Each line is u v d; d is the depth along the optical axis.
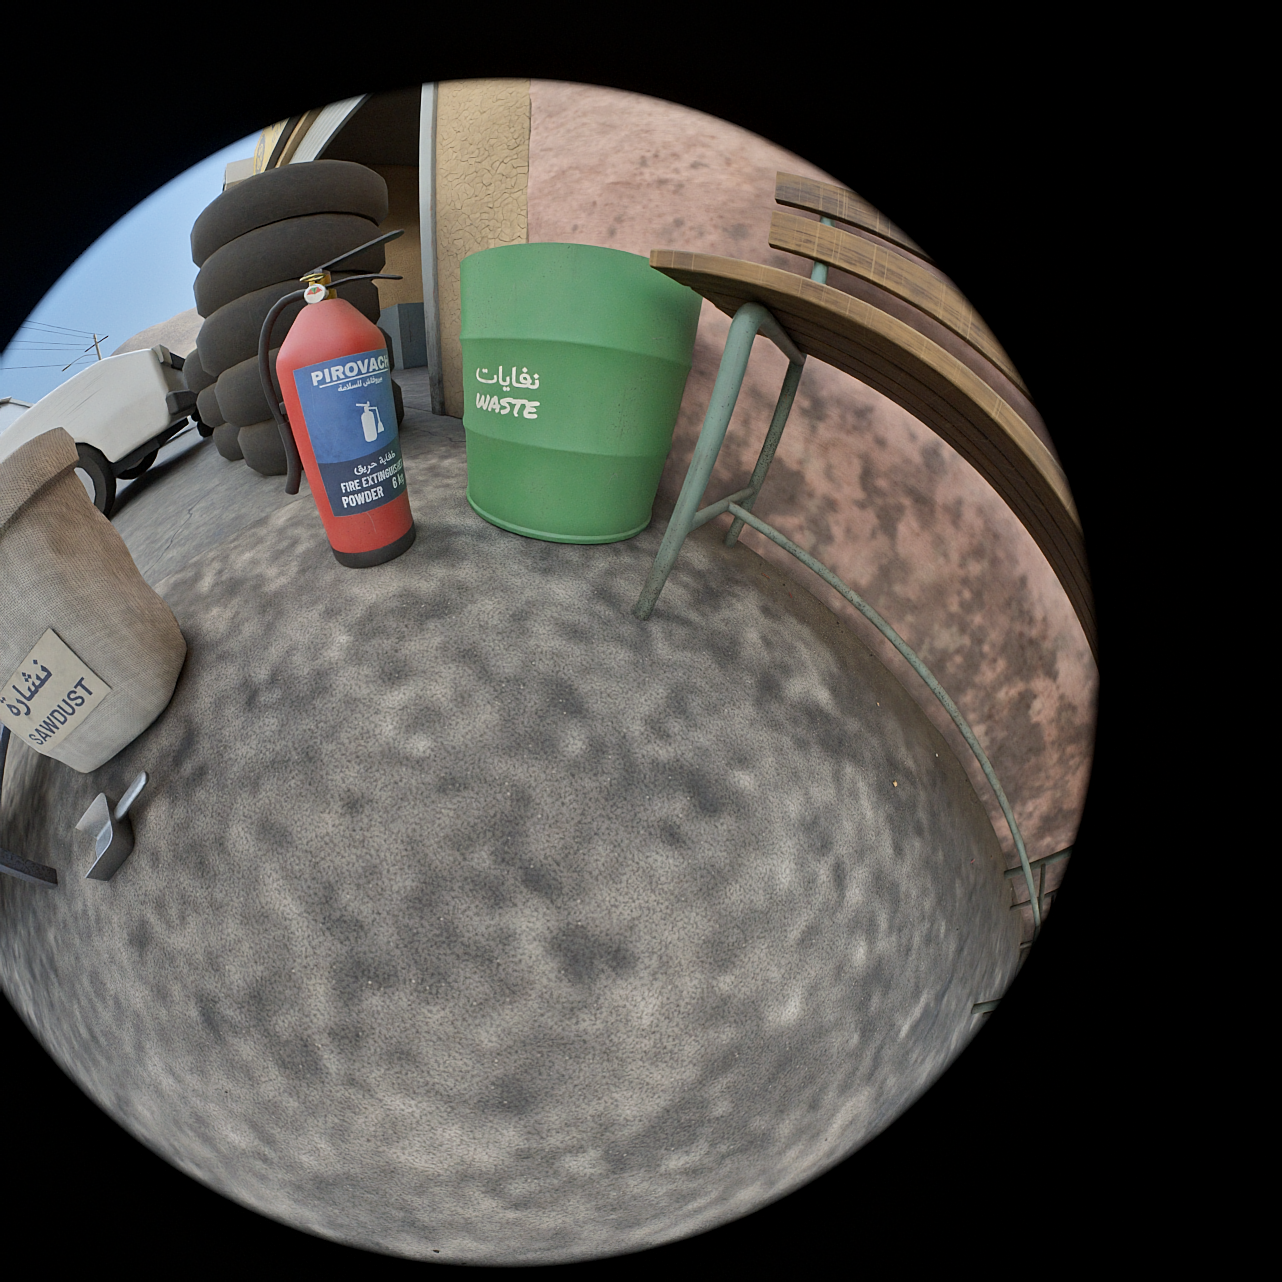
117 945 0.139
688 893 0.247
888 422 0.205
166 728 0.327
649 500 0.527
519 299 0.251
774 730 0.343
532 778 0.318
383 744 0.336
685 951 0.215
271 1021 0.156
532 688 0.378
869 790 0.281
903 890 0.184
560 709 0.363
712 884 0.249
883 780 0.285
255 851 0.258
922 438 0.164
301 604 0.458
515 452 0.440
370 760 0.325
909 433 0.181
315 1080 0.125
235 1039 0.130
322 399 0.279
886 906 0.181
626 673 0.391
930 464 0.175
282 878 0.247
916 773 0.279
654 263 0.131
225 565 0.539
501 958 0.222
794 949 0.191
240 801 0.286
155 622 0.304
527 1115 0.123
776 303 0.108
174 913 0.196
